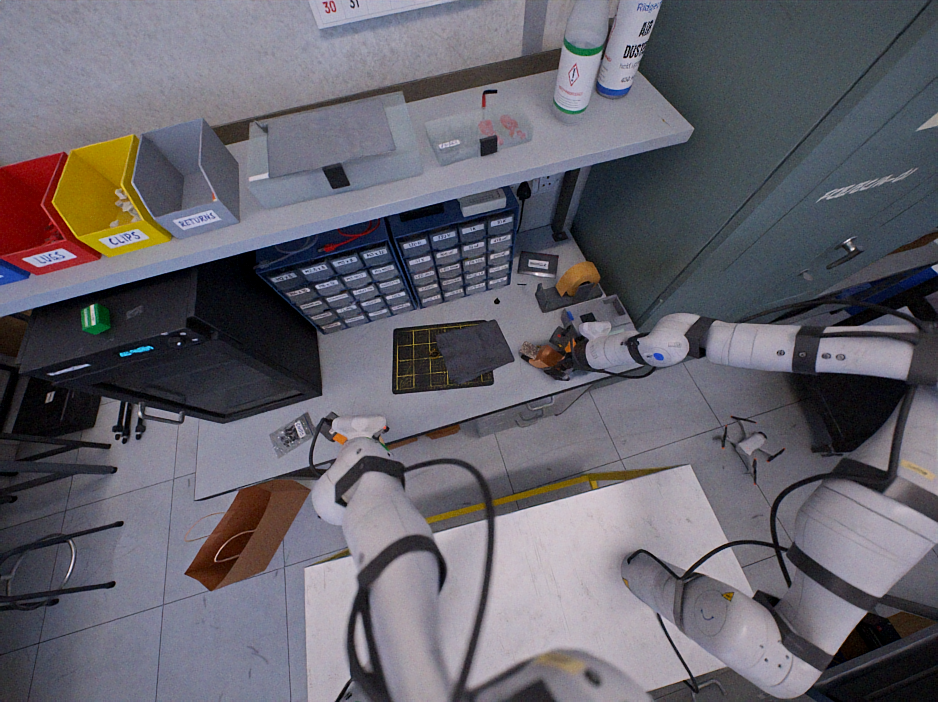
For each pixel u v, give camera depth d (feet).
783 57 1.341
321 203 1.595
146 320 1.561
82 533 4.578
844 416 4.561
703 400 5.393
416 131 1.792
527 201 3.135
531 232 3.456
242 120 1.760
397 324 3.075
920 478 1.033
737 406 5.322
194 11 1.470
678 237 2.173
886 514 1.028
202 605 4.569
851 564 1.065
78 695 4.214
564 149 1.665
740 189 1.679
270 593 4.590
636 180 2.406
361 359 2.943
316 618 2.145
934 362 1.006
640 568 1.946
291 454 2.624
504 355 2.832
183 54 1.584
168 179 1.591
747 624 1.186
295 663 4.250
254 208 1.607
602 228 3.021
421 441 5.362
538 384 2.758
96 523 5.092
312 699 1.975
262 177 1.473
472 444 5.299
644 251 2.545
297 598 4.549
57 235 1.541
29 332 1.571
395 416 2.709
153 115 1.760
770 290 3.031
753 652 1.153
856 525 1.069
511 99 1.870
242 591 4.616
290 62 1.730
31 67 1.471
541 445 5.235
